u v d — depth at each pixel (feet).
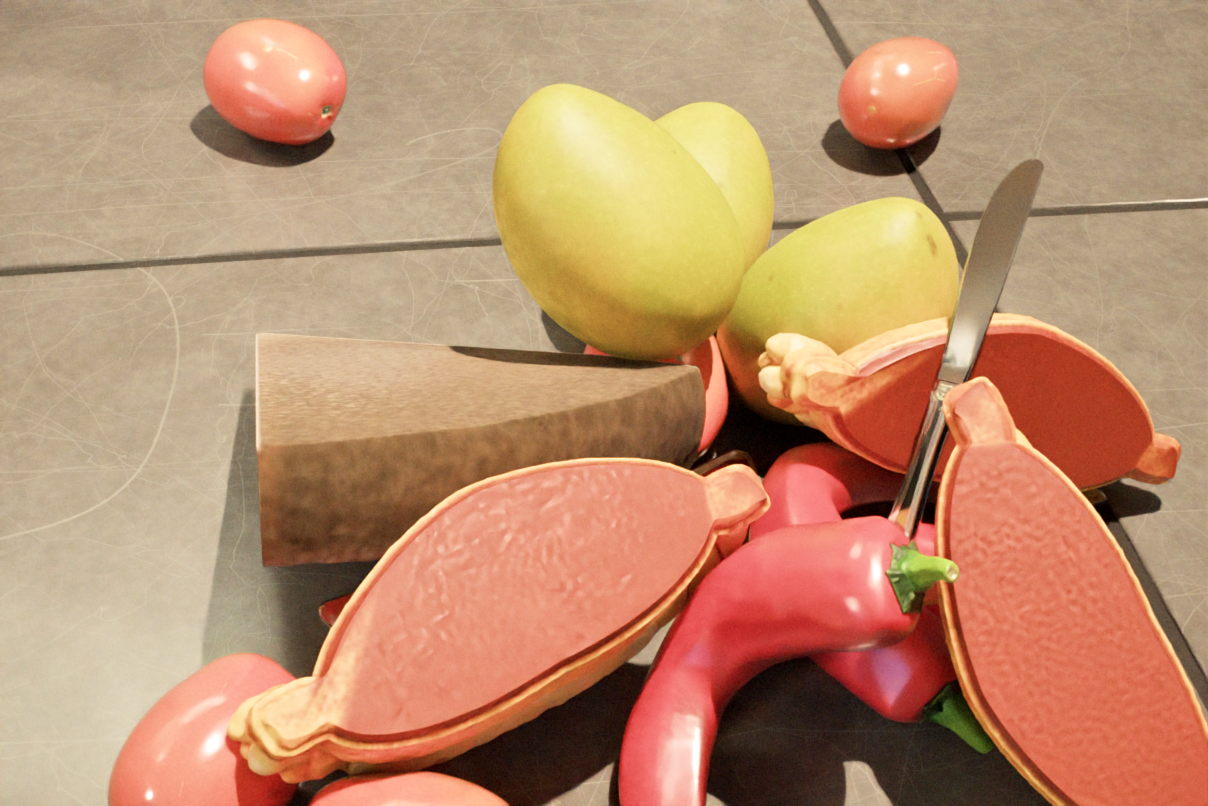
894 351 2.074
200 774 1.711
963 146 2.994
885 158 2.950
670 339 2.141
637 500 1.873
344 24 3.209
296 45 2.805
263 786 1.745
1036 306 2.653
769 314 2.245
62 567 2.132
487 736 1.896
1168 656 1.808
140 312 2.526
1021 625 1.818
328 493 1.819
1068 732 1.788
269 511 1.810
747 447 2.371
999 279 2.054
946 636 1.849
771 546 1.851
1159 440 2.266
